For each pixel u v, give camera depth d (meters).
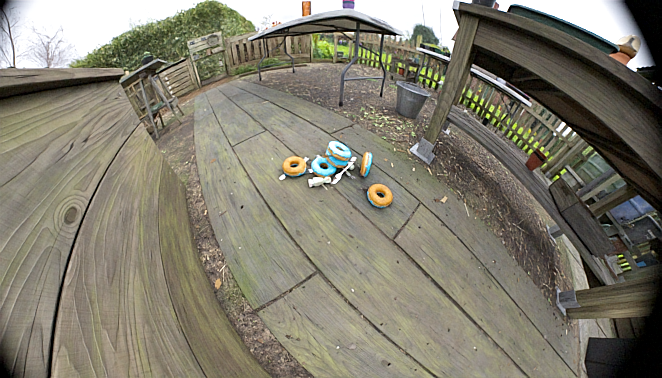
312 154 0.710
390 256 0.415
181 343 0.099
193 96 2.063
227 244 0.442
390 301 0.325
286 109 1.049
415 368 0.160
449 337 0.194
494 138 0.487
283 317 0.311
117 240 0.105
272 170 0.649
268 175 0.631
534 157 0.276
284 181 0.609
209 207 0.530
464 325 0.201
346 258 0.422
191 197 0.564
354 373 0.187
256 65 2.810
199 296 0.253
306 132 0.828
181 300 0.184
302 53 2.855
